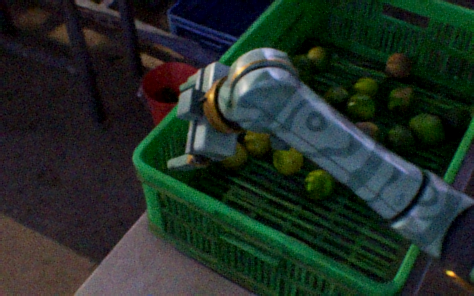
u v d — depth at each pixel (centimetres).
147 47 245.6
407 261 73.9
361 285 72.3
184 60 240.0
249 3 261.9
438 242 62.3
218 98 67.7
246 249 83.3
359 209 100.1
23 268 179.2
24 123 218.5
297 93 61.2
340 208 100.3
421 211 61.7
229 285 93.0
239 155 102.3
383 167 62.4
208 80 72.1
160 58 241.0
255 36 105.6
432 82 120.0
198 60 216.5
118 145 210.8
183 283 93.4
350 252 94.8
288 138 63.0
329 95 112.9
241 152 102.7
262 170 105.9
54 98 226.8
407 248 95.0
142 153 86.6
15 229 188.4
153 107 202.4
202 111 70.8
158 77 212.1
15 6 265.5
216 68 71.9
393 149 105.0
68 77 234.4
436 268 177.1
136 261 96.1
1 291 174.4
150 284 93.4
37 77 234.7
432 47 115.5
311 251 75.0
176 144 95.7
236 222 80.3
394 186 62.4
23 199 196.0
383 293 71.6
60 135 214.3
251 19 254.3
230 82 63.7
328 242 96.5
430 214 61.7
